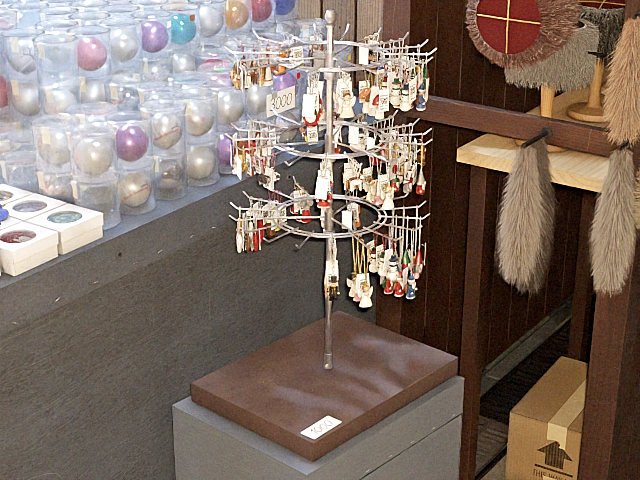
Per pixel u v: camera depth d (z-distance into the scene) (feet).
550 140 7.834
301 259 8.709
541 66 8.173
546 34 7.203
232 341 8.214
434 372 7.513
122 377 7.361
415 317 9.863
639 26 7.123
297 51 7.130
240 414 7.114
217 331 8.042
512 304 11.494
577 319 11.068
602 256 7.653
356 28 9.915
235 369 7.522
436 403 7.522
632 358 8.235
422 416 7.437
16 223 6.732
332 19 6.681
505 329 11.491
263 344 8.547
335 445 6.908
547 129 7.811
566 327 12.450
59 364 6.840
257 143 7.101
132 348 7.368
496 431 10.575
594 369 8.191
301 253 8.691
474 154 8.490
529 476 9.717
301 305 8.851
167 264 7.456
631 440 8.955
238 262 8.070
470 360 9.207
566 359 10.420
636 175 7.452
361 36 9.871
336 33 10.005
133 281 7.218
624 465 8.947
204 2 8.908
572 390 9.924
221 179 7.841
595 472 8.452
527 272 7.845
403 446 7.363
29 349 6.619
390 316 9.376
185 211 7.409
